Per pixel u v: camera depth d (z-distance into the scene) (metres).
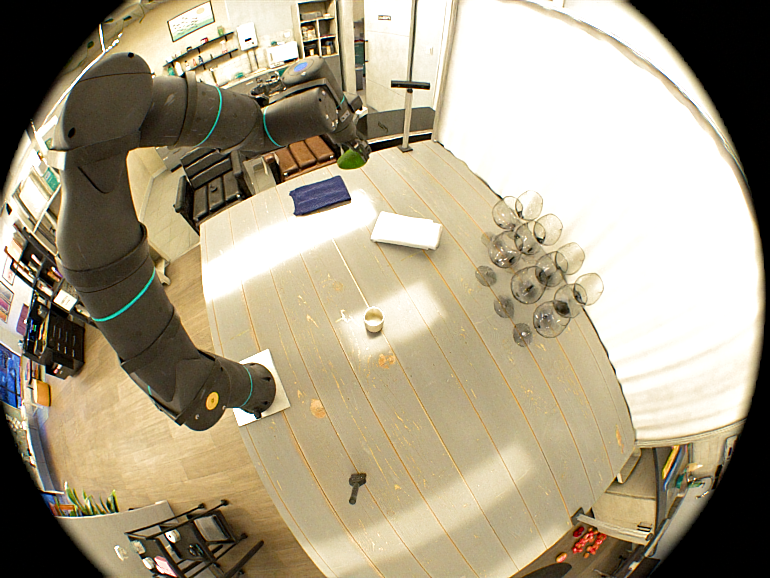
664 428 0.347
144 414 1.292
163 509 0.876
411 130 1.392
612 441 0.521
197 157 1.485
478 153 0.934
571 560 0.678
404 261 0.821
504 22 0.360
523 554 0.384
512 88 0.569
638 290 0.476
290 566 0.903
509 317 0.740
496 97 0.655
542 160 0.663
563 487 0.484
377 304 0.759
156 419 1.294
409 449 0.587
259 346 0.702
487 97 0.701
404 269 0.809
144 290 0.169
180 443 1.246
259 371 0.620
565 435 0.566
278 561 0.914
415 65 1.604
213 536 0.786
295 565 0.913
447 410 0.630
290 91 0.326
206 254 0.846
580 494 0.455
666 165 0.219
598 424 0.562
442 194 0.959
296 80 0.314
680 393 0.293
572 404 0.608
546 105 0.503
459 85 0.763
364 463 0.571
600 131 0.382
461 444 0.587
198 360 0.273
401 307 0.755
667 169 0.222
